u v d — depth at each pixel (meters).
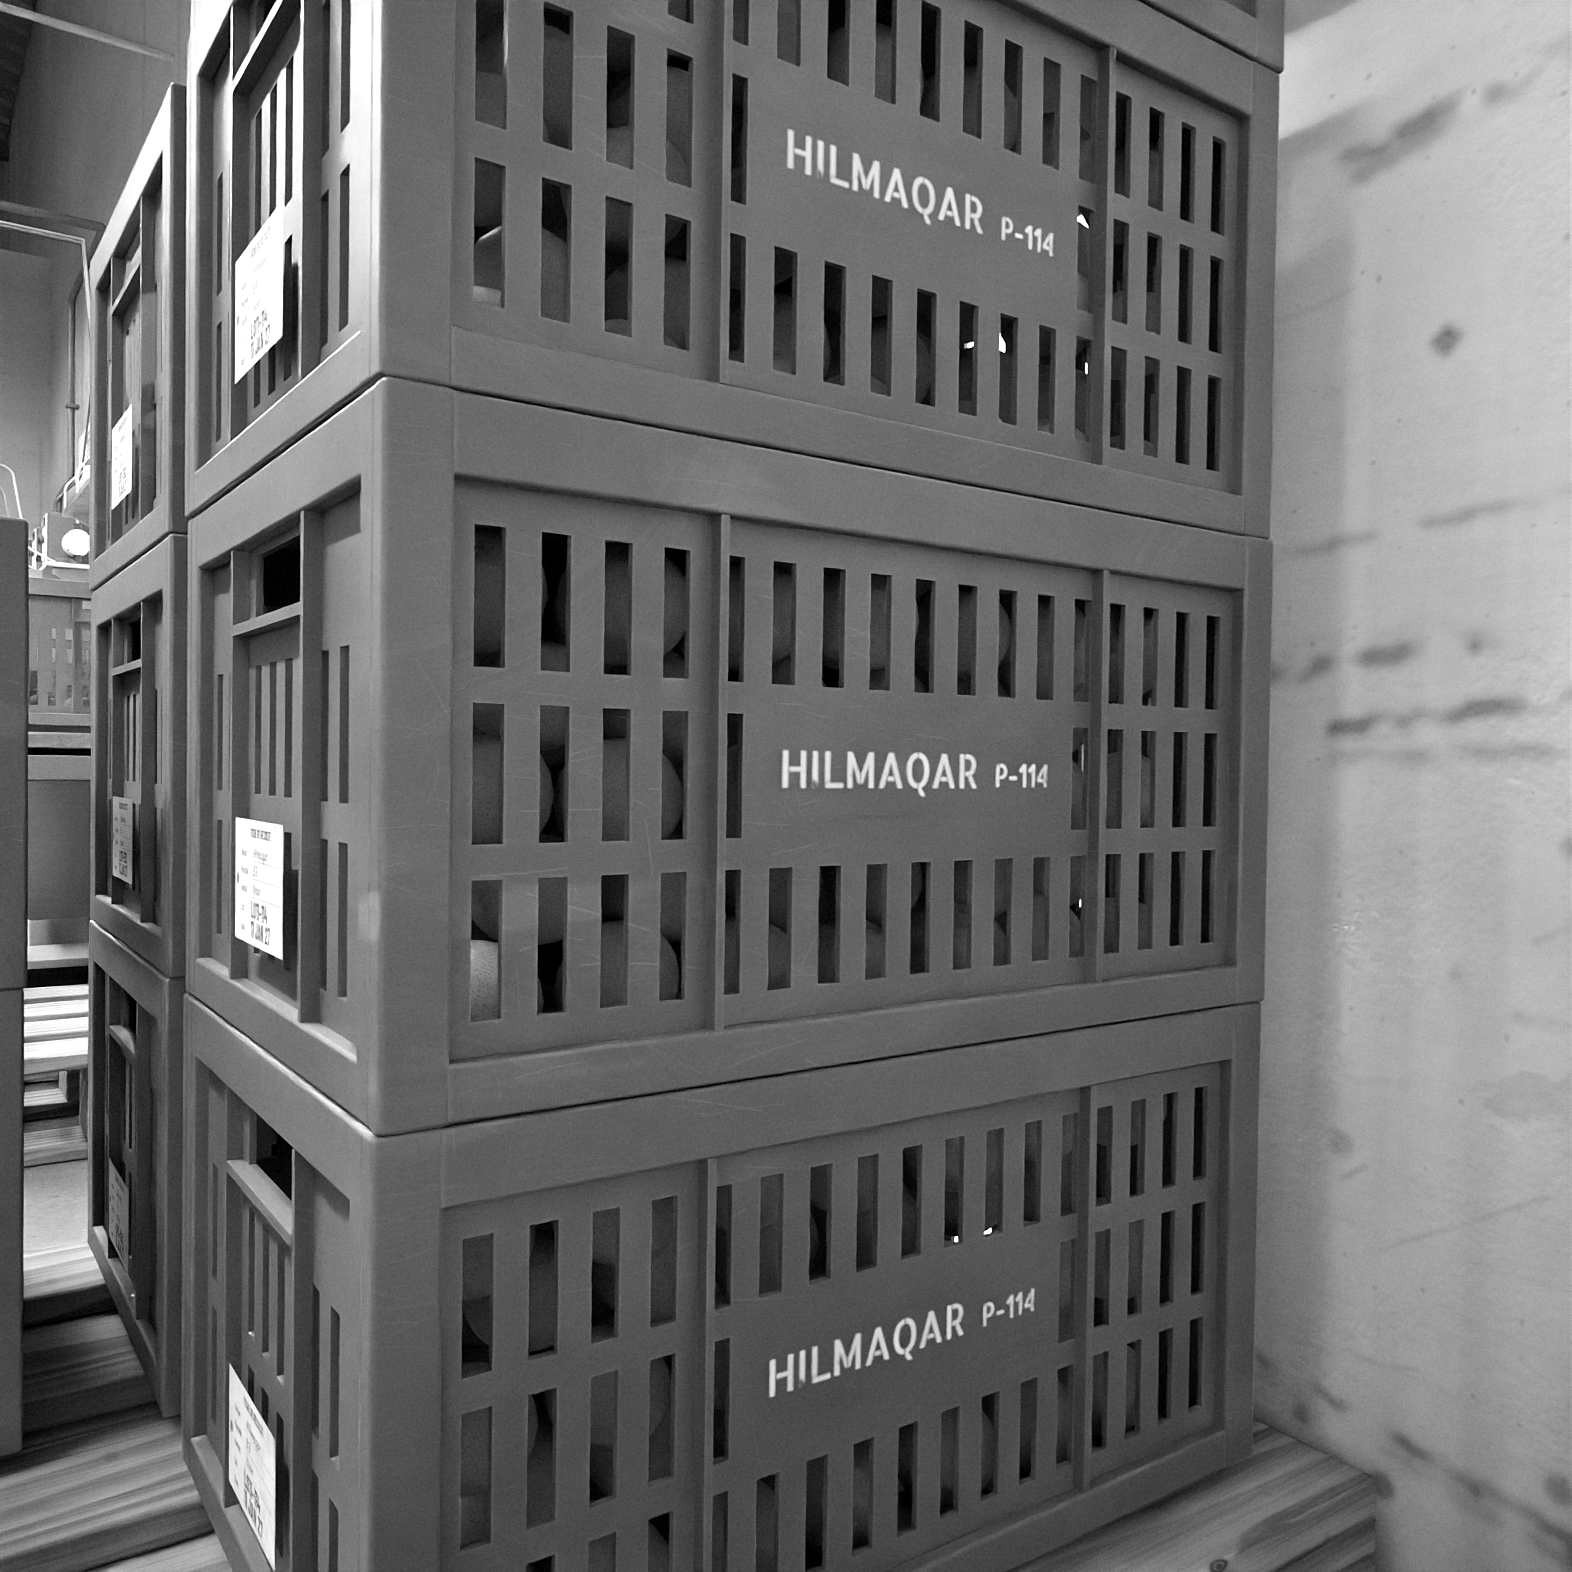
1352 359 0.768
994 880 0.677
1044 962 0.636
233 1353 0.630
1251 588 0.710
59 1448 0.745
